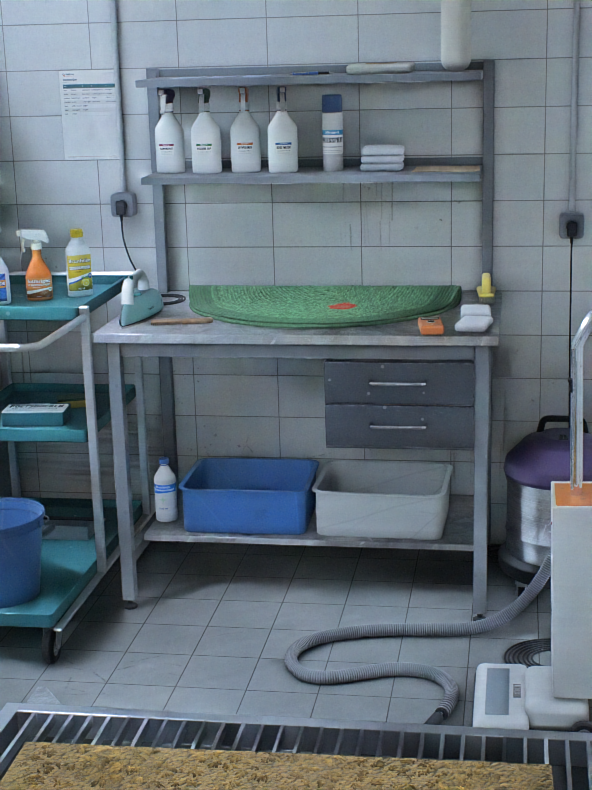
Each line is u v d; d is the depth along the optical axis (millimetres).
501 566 4297
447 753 3169
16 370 4861
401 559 4633
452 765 2975
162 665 3898
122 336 4024
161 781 2945
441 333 3881
